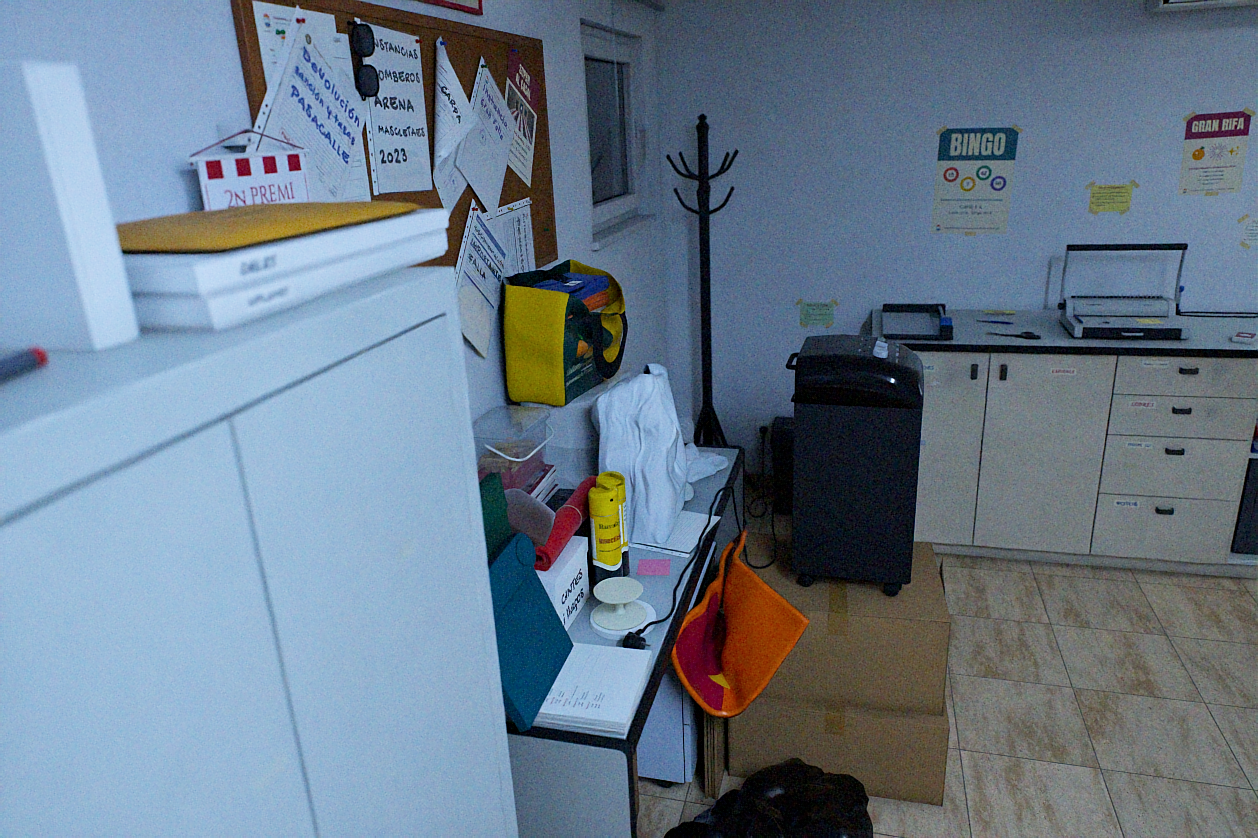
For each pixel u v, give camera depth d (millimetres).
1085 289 3518
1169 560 3255
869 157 3573
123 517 590
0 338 720
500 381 2224
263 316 803
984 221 3535
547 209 2454
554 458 2214
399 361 933
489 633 1196
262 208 997
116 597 587
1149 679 2670
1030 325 3343
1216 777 2275
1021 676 2714
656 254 3811
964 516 3360
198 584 660
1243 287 3365
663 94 3711
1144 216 3376
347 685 862
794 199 3708
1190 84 3196
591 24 2911
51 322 700
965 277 3626
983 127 3425
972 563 3399
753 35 3539
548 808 1505
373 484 893
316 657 810
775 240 3786
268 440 731
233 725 704
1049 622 2988
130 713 603
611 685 1538
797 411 2104
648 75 3544
